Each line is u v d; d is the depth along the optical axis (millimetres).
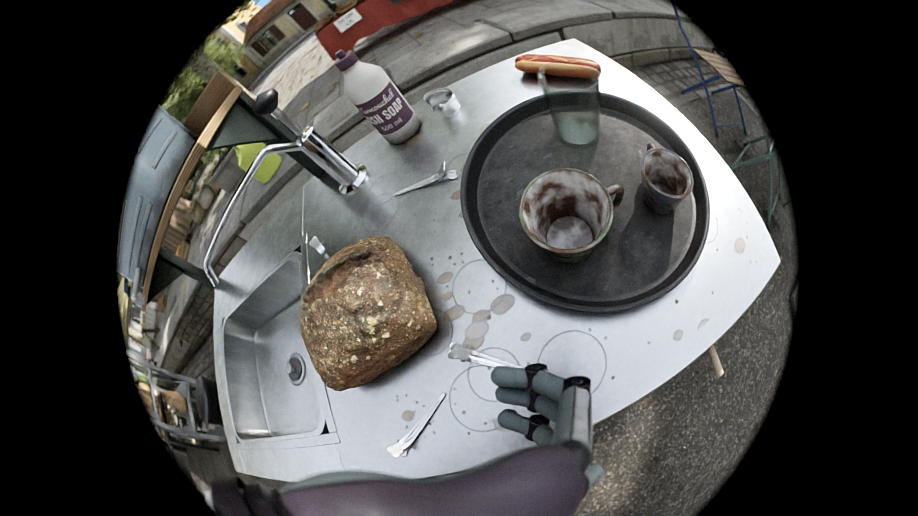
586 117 322
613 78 333
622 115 302
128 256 195
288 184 1344
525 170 330
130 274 222
